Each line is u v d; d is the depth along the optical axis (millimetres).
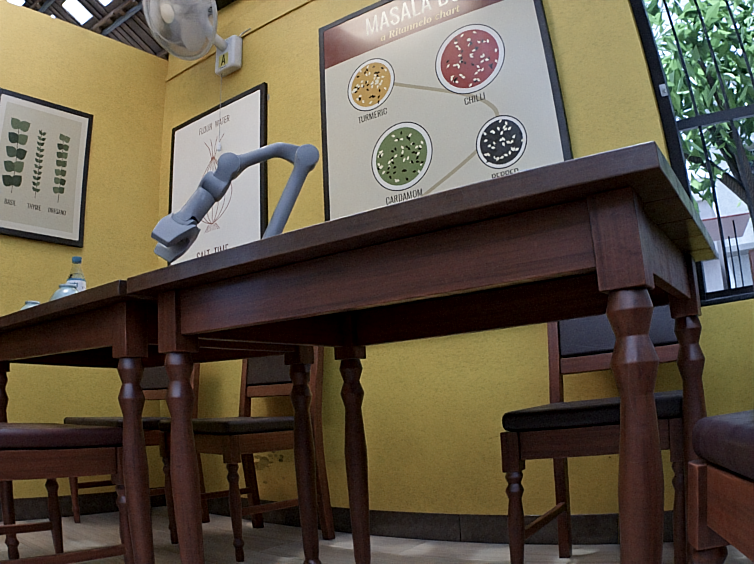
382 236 870
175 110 3224
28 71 2596
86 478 2578
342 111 2486
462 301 1430
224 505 2656
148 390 2722
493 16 2125
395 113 2330
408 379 2191
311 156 1787
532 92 2009
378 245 906
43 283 2576
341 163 2455
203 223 2913
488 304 1392
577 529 1762
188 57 2896
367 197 2361
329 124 2518
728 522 461
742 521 424
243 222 2746
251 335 1332
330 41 2578
